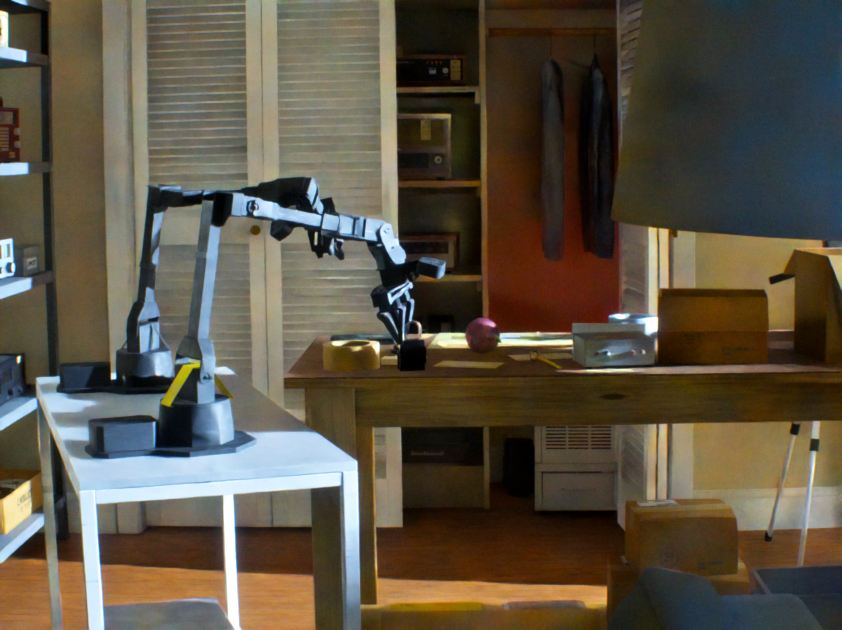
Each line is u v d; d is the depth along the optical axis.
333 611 2.837
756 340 2.824
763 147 0.445
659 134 0.502
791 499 4.855
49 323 4.799
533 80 5.536
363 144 4.851
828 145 0.425
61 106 4.797
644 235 4.486
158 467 2.382
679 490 4.860
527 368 2.821
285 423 2.769
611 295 5.615
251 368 4.939
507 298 5.628
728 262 4.791
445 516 5.164
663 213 0.491
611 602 3.037
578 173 5.569
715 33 0.471
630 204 0.522
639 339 2.804
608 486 5.124
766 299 2.804
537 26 5.494
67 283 4.861
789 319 4.806
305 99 4.822
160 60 4.821
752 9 0.454
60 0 4.759
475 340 3.015
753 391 2.806
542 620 2.944
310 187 3.034
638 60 0.542
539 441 5.126
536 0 5.165
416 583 4.354
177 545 4.791
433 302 5.637
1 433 4.924
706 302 2.821
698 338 2.845
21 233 4.847
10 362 4.431
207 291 2.539
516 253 5.608
